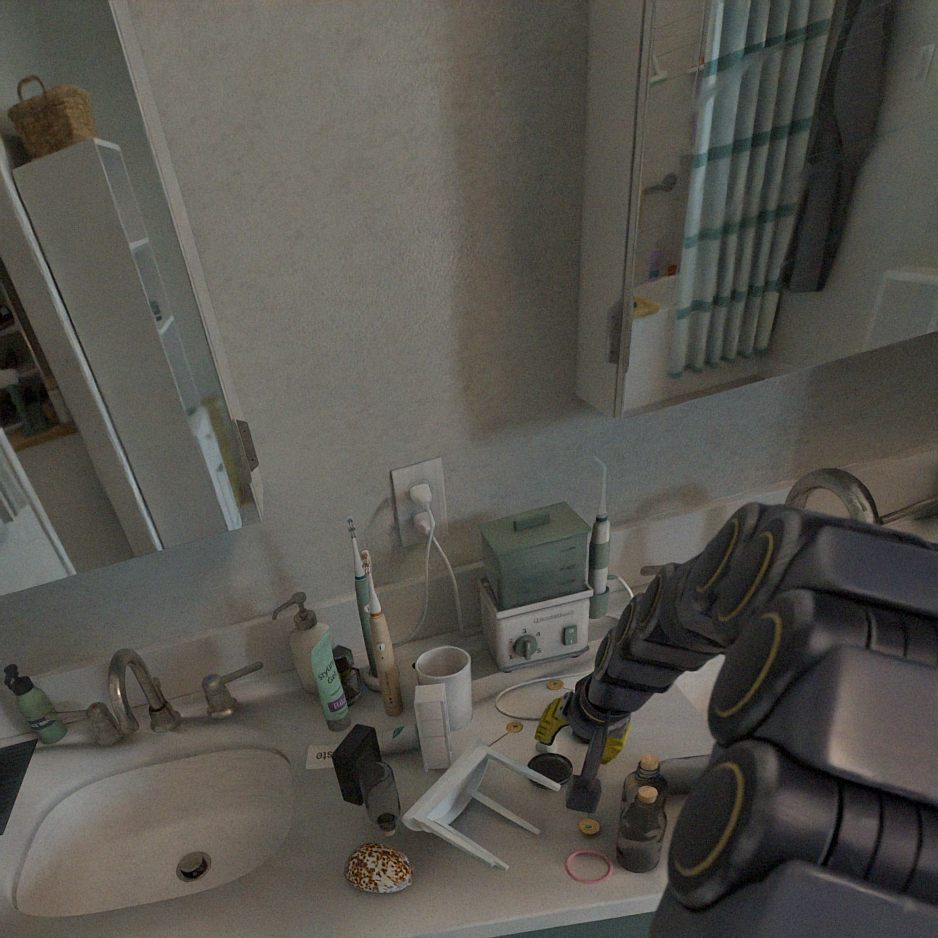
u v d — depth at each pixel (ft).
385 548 3.140
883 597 0.618
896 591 0.623
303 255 2.375
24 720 3.732
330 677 2.859
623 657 1.471
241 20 1.987
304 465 2.873
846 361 2.636
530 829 2.312
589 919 2.111
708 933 0.569
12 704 3.653
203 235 2.332
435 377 2.649
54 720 3.571
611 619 3.093
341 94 2.098
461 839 2.163
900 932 0.510
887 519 2.774
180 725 3.427
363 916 2.261
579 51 2.043
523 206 2.293
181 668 3.508
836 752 0.547
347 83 2.082
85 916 2.616
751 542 0.786
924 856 0.514
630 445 2.840
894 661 0.570
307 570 3.210
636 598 1.419
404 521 3.034
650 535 3.048
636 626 1.387
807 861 0.532
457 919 2.154
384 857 2.277
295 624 3.097
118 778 3.463
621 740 1.957
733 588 0.779
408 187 2.254
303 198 2.268
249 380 2.645
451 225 2.325
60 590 3.260
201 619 3.385
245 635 3.376
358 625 3.347
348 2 1.966
